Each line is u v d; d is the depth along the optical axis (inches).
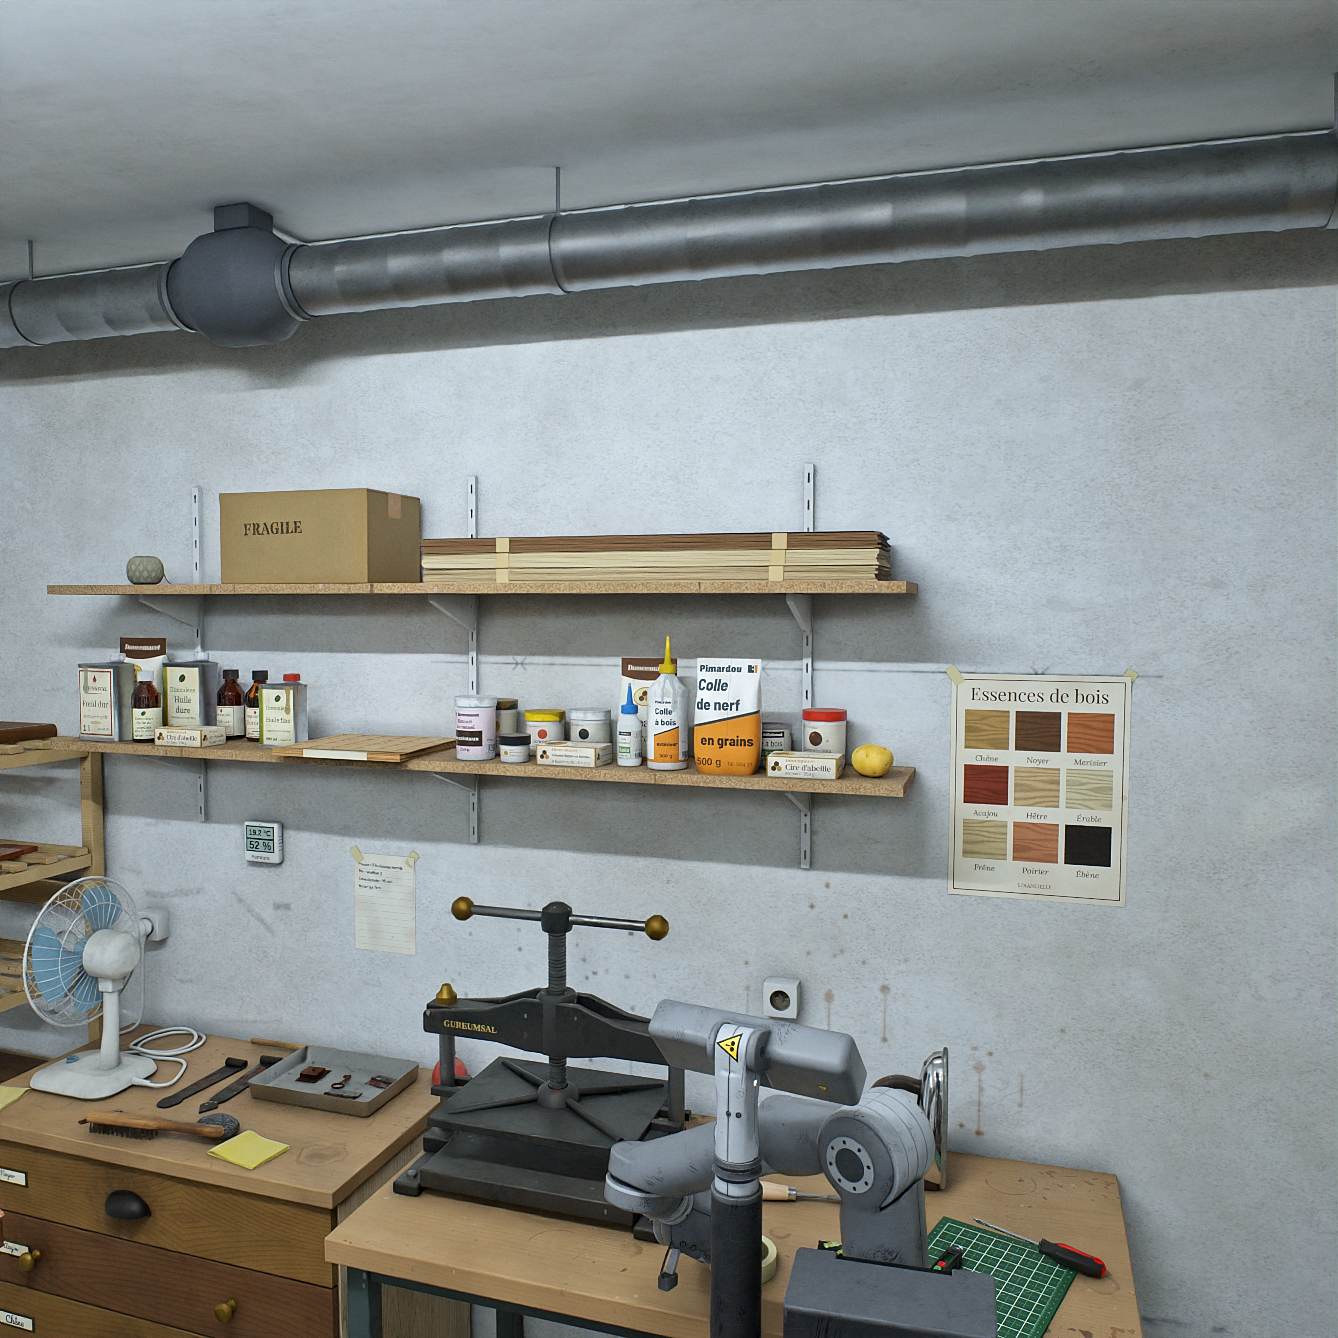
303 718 87.83
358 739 88.35
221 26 56.45
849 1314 39.45
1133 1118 75.56
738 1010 84.02
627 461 84.67
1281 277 70.33
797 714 81.53
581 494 85.97
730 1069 42.79
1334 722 70.63
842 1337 39.51
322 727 94.32
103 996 87.61
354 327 91.51
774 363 80.80
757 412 81.37
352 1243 66.93
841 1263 42.55
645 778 75.70
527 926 89.20
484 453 88.37
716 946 84.32
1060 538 75.29
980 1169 76.04
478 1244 66.93
